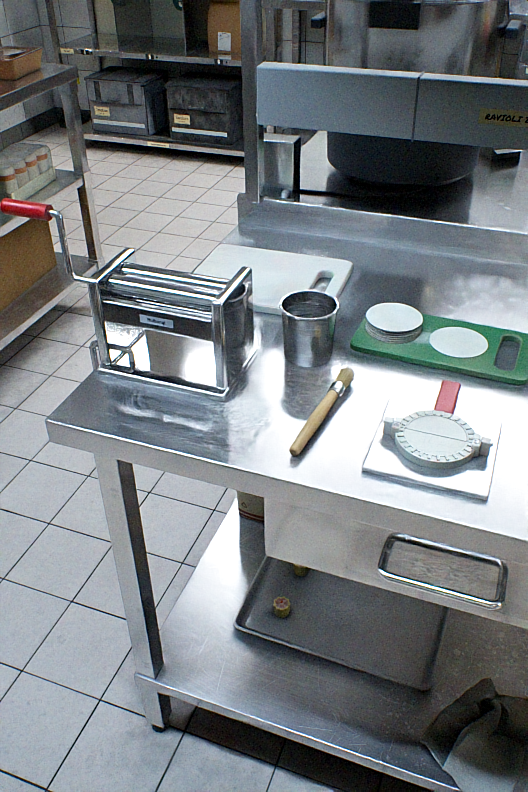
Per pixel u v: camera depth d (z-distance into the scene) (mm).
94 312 1010
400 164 1475
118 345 1063
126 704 1563
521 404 993
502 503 843
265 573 1582
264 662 1414
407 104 1215
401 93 1209
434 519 829
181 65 4470
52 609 1763
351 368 1068
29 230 2597
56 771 1452
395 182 1499
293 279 1262
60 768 1456
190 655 1429
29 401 2440
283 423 967
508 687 1364
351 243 1409
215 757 1468
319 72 1238
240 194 1460
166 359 1072
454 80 1171
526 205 1470
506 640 1445
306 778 1433
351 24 1367
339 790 1414
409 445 893
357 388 1028
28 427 2328
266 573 1583
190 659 1422
